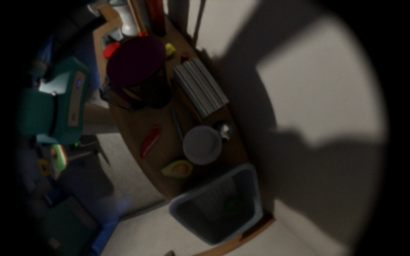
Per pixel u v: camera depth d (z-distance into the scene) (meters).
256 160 0.358
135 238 0.583
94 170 0.844
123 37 0.190
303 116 0.114
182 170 0.285
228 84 0.274
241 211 0.396
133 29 0.172
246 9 0.059
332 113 0.059
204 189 0.223
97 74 0.664
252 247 0.289
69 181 0.693
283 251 0.180
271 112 0.187
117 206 0.978
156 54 0.105
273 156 0.250
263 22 0.063
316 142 0.103
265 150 0.277
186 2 0.106
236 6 0.063
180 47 0.264
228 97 0.319
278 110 0.165
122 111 0.262
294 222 0.209
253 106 0.234
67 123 0.112
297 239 0.185
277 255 0.180
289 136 0.166
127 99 0.188
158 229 0.669
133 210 1.044
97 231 0.759
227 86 0.285
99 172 0.869
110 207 0.949
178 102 0.302
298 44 0.051
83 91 0.145
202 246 0.413
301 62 0.066
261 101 0.198
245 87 0.219
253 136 0.306
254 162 0.381
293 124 0.144
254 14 0.060
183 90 0.229
